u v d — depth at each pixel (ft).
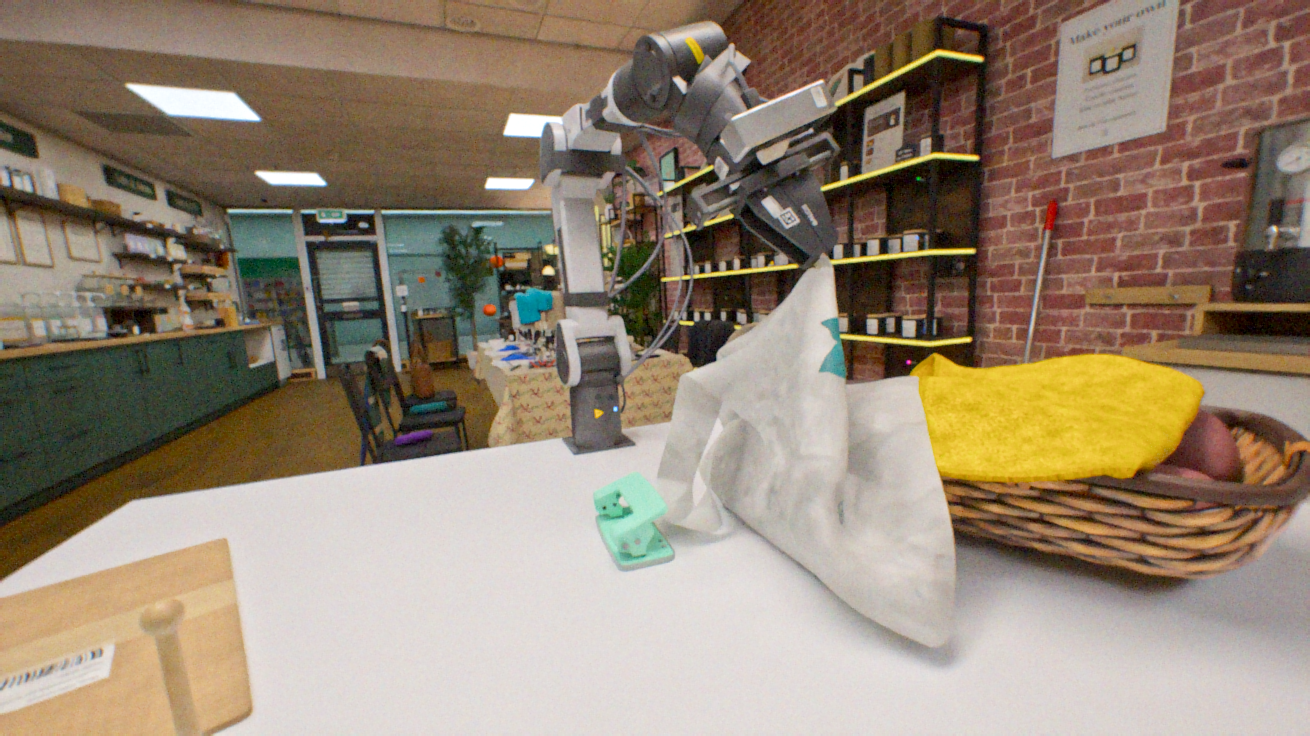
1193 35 4.702
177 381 14.747
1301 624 1.024
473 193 23.898
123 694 0.978
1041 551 1.334
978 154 6.515
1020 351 6.401
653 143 16.171
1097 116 5.403
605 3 10.726
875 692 0.904
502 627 1.137
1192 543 0.960
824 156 1.519
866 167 7.550
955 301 7.150
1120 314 5.412
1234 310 3.911
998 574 1.241
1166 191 4.977
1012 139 6.220
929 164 6.611
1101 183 5.445
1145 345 4.068
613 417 2.409
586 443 2.395
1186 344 3.800
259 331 22.659
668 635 1.084
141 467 12.034
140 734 0.882
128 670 1.044
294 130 14.269
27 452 9.307
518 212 50.769
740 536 1.502
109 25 9.447
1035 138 5.985
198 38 9.917
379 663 1.042
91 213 13.679
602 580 1.307
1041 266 5.902
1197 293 4.809
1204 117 4.689
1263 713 0.827
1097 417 1.161
